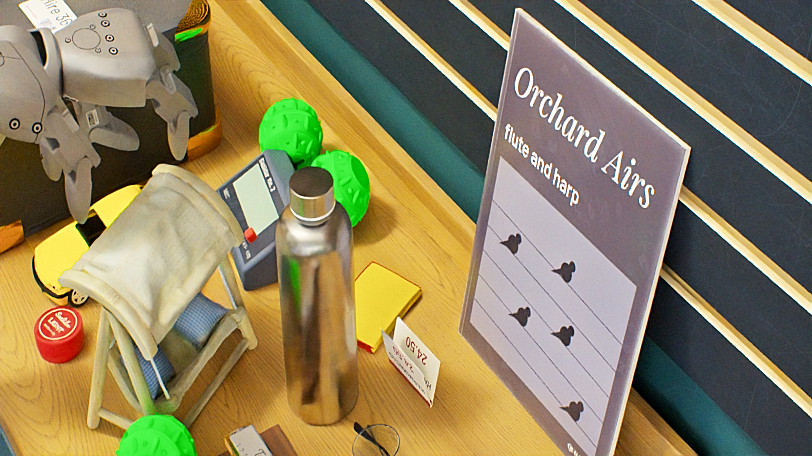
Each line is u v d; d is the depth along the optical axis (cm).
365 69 158.5
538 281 126.2
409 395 132.5
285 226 120.4
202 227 128.3
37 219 148.9
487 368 134.9
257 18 172.9
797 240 100.9
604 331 119.4
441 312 140.6
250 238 142.7
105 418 128.0
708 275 111.3
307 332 123.8
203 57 154.4
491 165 129.6
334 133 162.7
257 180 148.3
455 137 140.9
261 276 142.6
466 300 136.3
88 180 106.6
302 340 124.5
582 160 118.6
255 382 134.0
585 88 116.9
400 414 130.7
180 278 124.7
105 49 118.2
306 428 129.7
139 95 119.0
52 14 151.3
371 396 132.5
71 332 135.7
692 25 103.9
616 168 115.1
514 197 127.3
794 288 104.8
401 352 130.5
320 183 119.3
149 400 123.6
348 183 145.5
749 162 102.9
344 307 123.7
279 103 154.0
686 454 119.8
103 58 117.5
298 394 128.6
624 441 126.9
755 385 110.2
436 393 132.6
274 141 152.4
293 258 119.9
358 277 142.9
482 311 134.3
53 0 153.4
